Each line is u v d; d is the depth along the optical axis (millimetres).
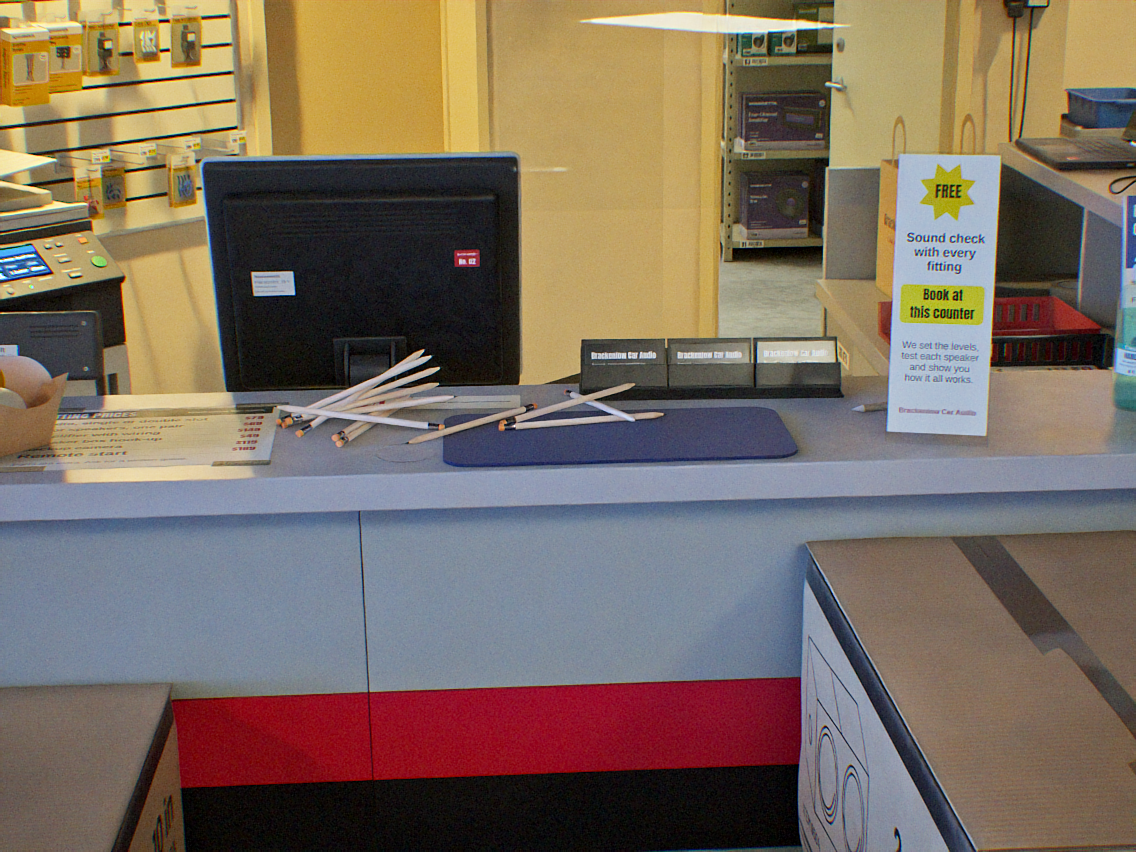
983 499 2023
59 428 2026
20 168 4129
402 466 1888
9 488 1843
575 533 2008
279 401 2121
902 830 1612
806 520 2019
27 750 1886
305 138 5532
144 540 1978
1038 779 1485
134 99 4880
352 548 1998
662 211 6652
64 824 1741
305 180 2193
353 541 1994
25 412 1899
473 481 1872
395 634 2042
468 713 2088
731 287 8199
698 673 2086
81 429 2021
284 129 5466
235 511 1865
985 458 1900
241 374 2308
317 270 2233
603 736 2111
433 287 2255
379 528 1990
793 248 9008
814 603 1965
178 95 4981
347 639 2041
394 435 1991
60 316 2175
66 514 1855
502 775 2123
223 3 5034
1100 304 3549
